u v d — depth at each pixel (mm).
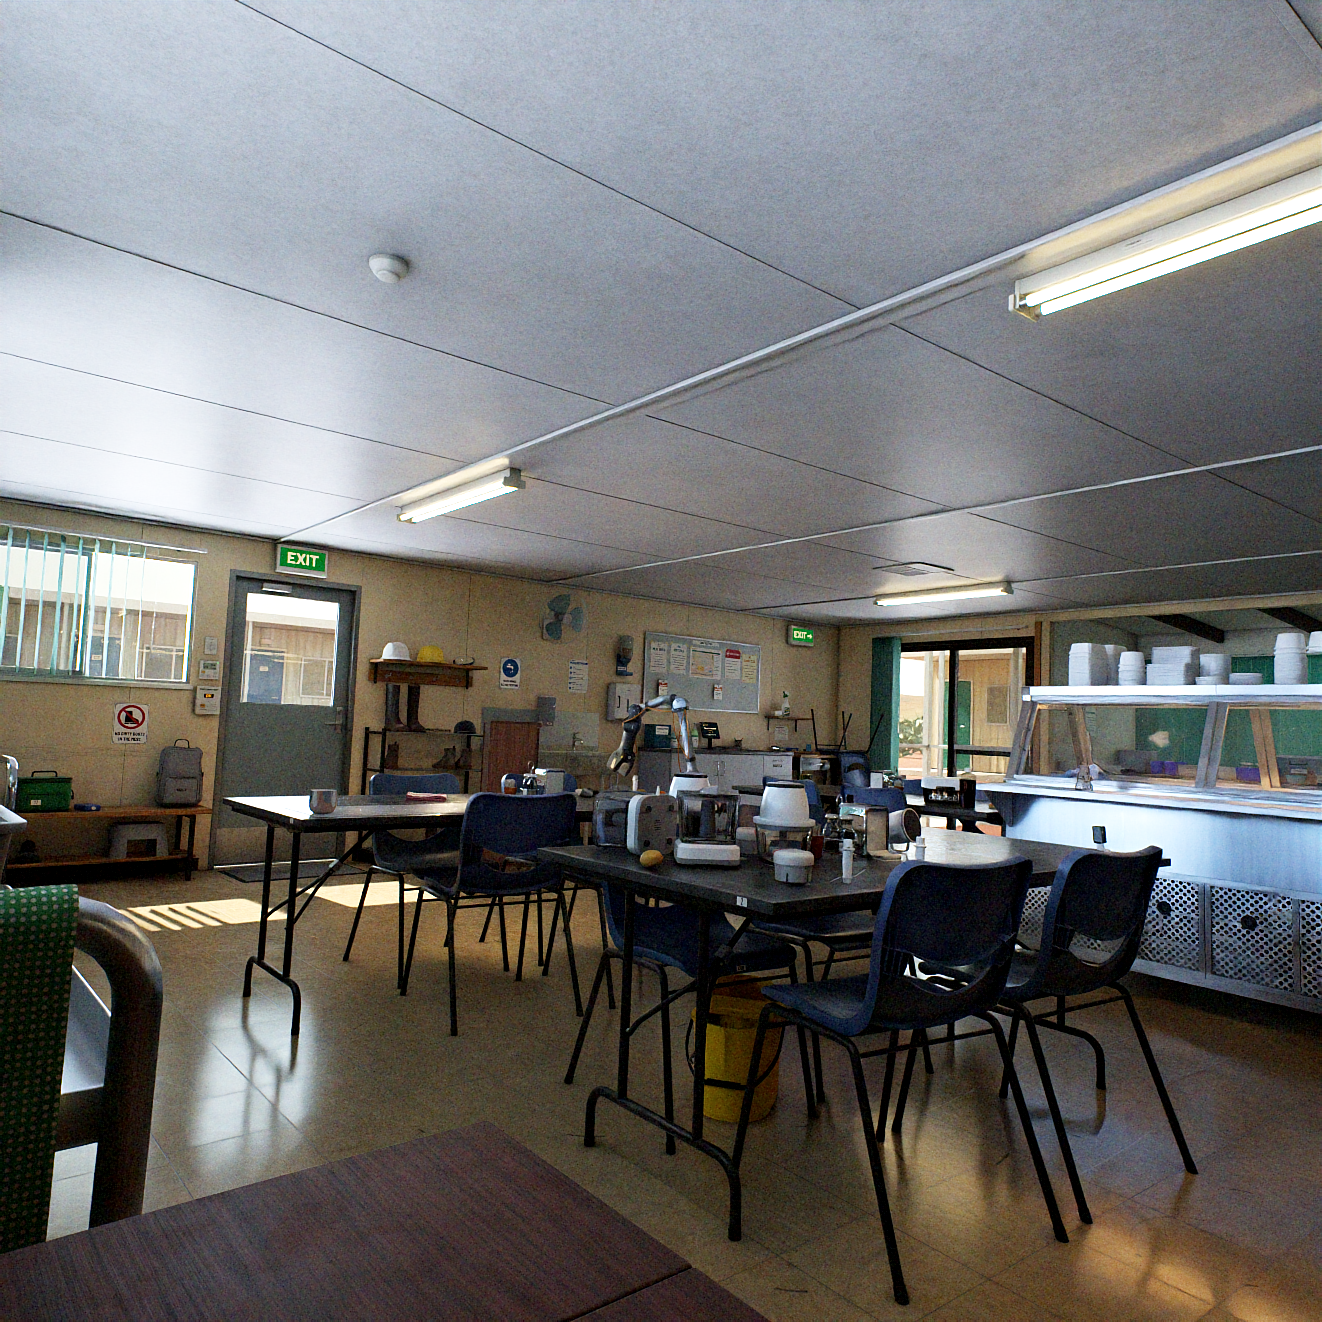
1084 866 2393
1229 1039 3692
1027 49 1758
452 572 7804
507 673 8097
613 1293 347
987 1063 3263
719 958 2435
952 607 8984
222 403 3920
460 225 2433
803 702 10434
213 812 6613
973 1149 2579
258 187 2311
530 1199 411
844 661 10755
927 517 5329
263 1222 387
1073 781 4449
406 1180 424
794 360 3207
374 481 5082
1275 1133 2814
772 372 3320
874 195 2227
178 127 2098
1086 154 2056
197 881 6124
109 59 1899
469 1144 461
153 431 4362
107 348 3390
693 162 2125
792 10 1682
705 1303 343
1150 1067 2601
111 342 3332
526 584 8245
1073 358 3116
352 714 7241
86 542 6193
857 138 2022
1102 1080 3080
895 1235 2122
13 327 3251
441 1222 390
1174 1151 2644
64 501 5956
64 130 2136
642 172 2170
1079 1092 3041
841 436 3995
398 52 1828
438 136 2075
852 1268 1985
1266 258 2465
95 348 3396
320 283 2795
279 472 4986
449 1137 468
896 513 5325
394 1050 3145
